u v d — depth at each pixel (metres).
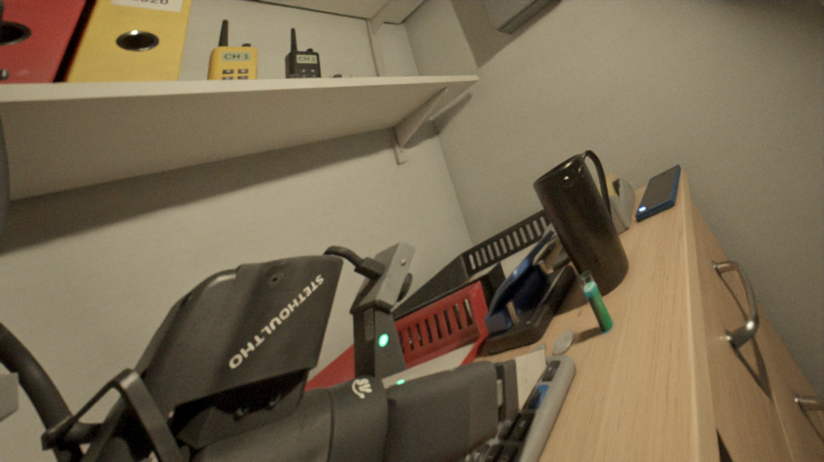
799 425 0.291
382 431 0.132
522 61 0.855
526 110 0.810
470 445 0.131
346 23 0.908
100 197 0.366
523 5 0.794
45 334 0.286
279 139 0.526
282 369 0.120
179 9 0.369
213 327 0.117
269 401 0.116
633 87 0.699
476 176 0.827
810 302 0.470
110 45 0.297
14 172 0.282
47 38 0.264
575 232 0.333
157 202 0.403
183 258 0.391
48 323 0.291
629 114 0.687
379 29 1.012
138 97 0.293
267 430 0.111
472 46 0.954
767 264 0.508
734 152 0.576
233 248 0.436
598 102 0.727
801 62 0.564
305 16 0.802
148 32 0.329
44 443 0.092
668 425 0.154
